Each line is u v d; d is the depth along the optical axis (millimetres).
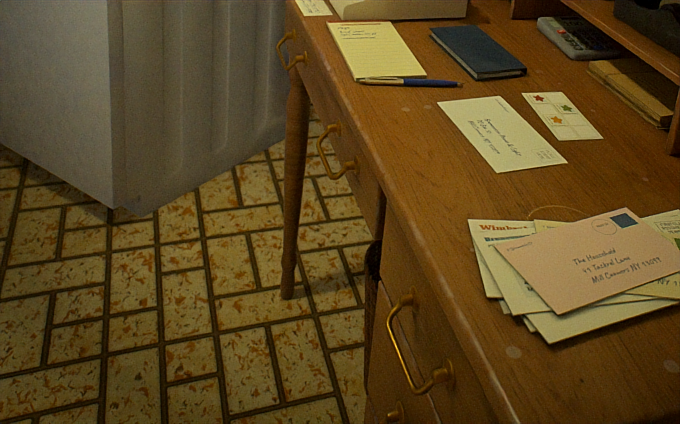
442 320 730
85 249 1796
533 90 1060
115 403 1433
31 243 1800
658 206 829
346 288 1755
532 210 797
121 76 1740
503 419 573
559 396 583
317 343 1600
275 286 1739
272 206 2007
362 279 1787
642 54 982
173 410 1429
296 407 1457
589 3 1134
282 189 2080
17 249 1779
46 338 1555
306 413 1447
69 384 1463
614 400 586
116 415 1412
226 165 2126
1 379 1464
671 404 589
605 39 1227
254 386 1490
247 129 2159
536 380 594
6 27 1893
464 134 924
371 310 1404
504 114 982
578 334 635
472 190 818
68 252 1782
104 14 1668
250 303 1685
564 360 615
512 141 921
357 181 997
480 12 1324
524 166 871
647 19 1022
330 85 1046
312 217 1980
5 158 2097
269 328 1625
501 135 931
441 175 839
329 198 2063
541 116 989
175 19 1831
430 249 721
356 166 989
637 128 989
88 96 1775
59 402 1428
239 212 1971
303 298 1713
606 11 1109
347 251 1872
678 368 622
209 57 1955
